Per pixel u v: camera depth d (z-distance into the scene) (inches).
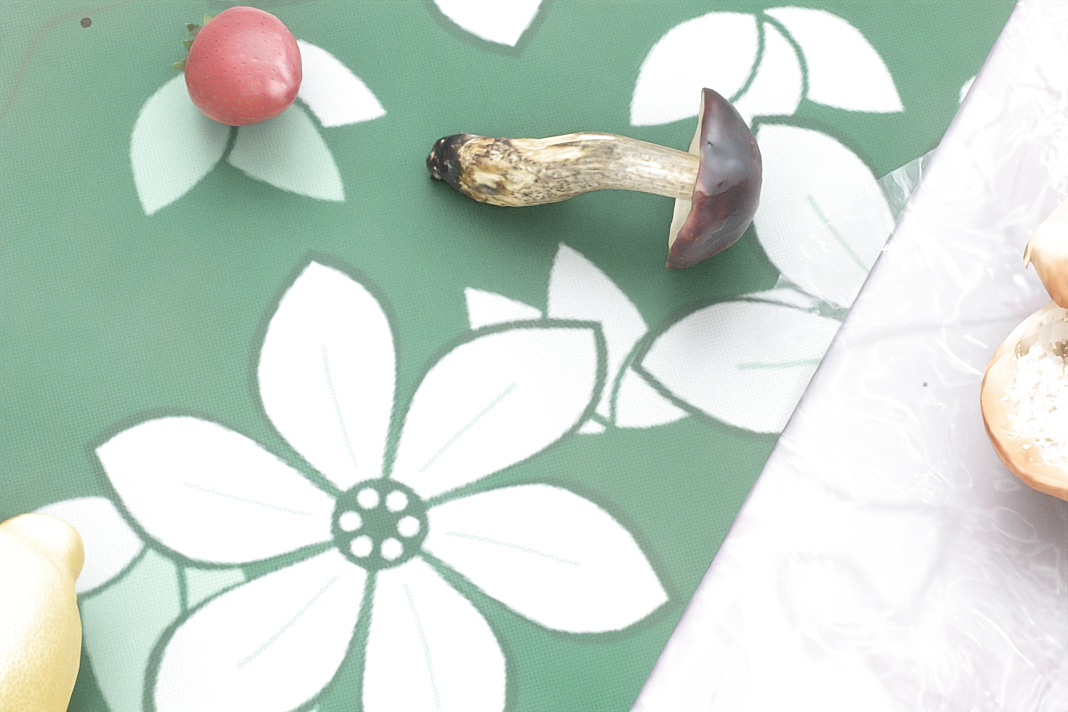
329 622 23.58
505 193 24.49
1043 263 23.22
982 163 25.12
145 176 25.04
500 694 23.35
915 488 24.04
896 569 23.78
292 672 23.43
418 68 25.41
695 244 23.82
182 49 25.50
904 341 24.52
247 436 24.17
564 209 24.91
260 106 24.43
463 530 23.86
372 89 25.34
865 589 23.72
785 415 24.21
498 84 25.35
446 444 24.13
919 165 25.03
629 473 24.03
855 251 24.74
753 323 24.51
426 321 24.53
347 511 23.92
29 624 21.90
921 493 24.02
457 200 24.94
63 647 22.17
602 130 25.18
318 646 23.51
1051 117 25.27
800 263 24.71
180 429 24.20
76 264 24.73
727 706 23.37
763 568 23.79
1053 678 23.44
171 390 24.32
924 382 24.38
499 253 24.76
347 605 23.63
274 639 23.53
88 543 23.84
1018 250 24.81
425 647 23.50
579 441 24.13
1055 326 23.54
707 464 24.05
